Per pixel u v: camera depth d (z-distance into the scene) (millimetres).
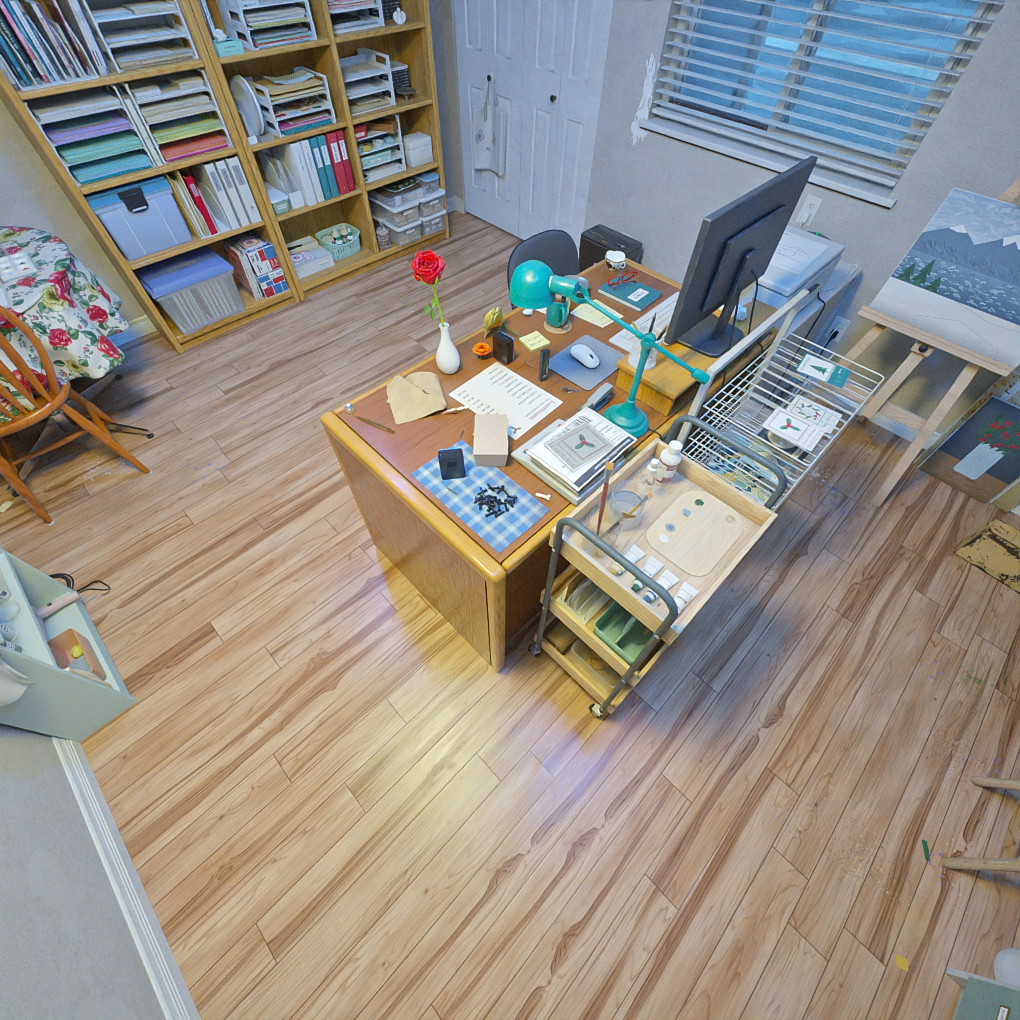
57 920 1060
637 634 1341
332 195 2792
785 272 1673
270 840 1406
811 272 1678
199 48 2036
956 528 2098
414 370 1516
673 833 1433
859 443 2387
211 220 2454
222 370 2621
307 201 2715
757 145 2230
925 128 1824
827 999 1233
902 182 1893
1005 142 1653
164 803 1454
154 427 2363
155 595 1847
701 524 1163
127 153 2174
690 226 2579
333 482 2184
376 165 2906
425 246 3452
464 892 1344
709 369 1195
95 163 2103
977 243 1577
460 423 1383
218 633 1764
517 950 1276
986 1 1524
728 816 1461
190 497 2120
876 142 1956
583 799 1480
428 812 1453
